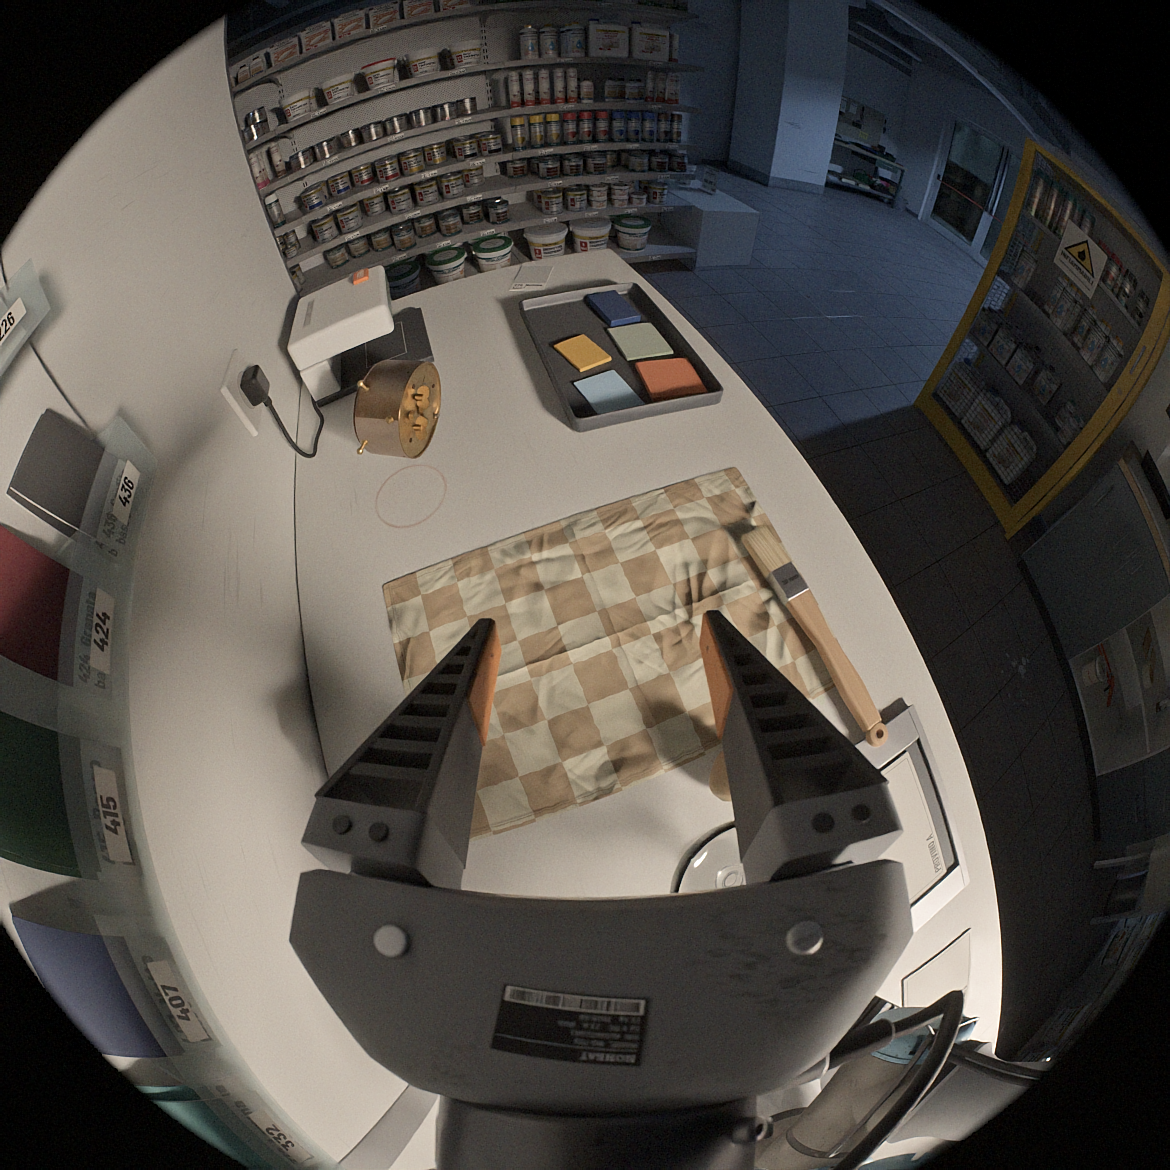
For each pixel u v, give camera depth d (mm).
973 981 219
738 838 96
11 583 69
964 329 1278
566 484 505
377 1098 130
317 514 500
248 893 189
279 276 544
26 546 83
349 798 88
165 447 246
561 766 383
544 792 373
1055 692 1180
